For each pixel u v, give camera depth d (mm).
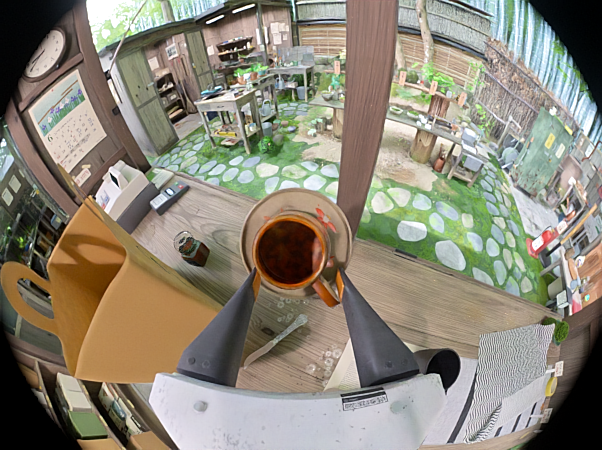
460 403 193
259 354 328
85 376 54
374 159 233
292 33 2960
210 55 3595
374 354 79
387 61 130
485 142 2437
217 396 51
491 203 1552
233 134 2123
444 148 2209
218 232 527
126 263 120
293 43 3186
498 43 991
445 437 144
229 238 512
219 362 73
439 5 1222
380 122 189
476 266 1169
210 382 68
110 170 482
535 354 161
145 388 738
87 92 323
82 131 395
